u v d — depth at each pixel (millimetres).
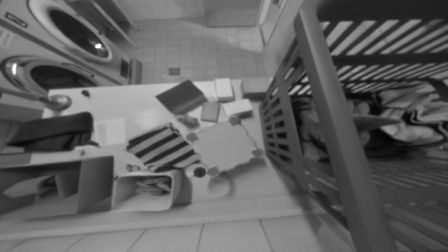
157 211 264
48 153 317
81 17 846
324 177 200
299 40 107
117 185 235
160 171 257
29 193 248
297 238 196
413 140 198
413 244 84
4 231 232
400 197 137
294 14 804
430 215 109
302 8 103
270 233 209
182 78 1389
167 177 262
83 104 352
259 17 1480
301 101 186
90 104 352
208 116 333
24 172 279
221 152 234
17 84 537
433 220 103
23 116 697
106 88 365
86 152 318
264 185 302
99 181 272
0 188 247
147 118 342
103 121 339
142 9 1476
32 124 302
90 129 324
